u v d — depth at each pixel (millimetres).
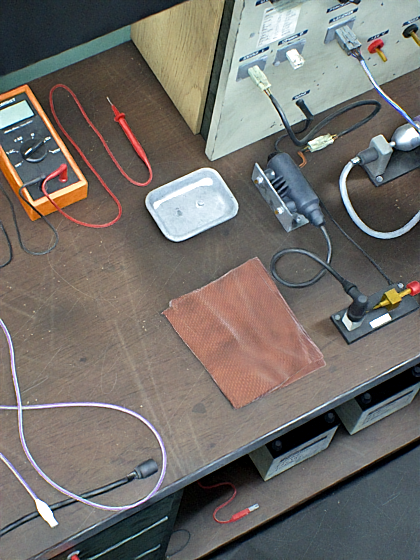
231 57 1875
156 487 1865
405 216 2096
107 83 2145
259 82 1907
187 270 2018
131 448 1890
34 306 1968
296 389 1953
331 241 2034
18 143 2035
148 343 1961
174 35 2018
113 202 2054
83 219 2037
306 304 2014
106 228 2034
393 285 2030
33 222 2026
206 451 1899
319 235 2066
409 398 2646
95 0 150
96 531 1865
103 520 1847
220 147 2077
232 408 1931
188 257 2027
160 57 2102
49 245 2012
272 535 2752
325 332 1997
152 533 2073
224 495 2568
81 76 2145
